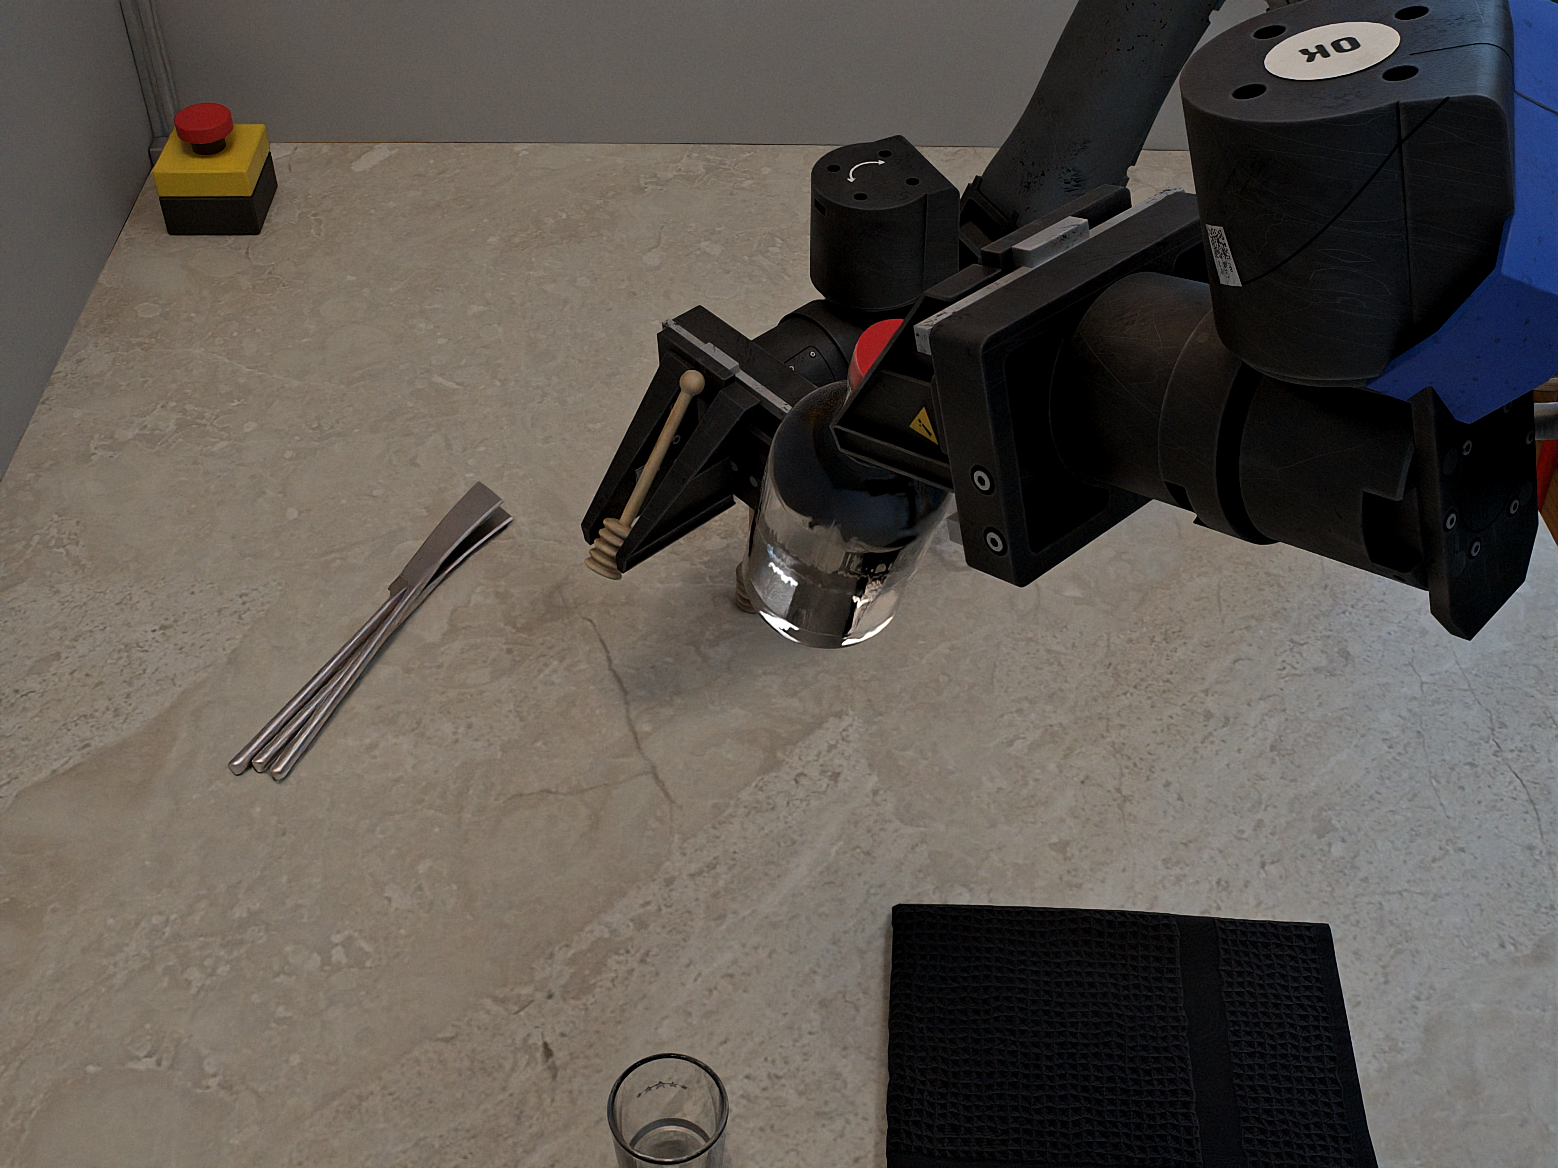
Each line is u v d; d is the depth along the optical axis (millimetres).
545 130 1277
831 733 859
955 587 939
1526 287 298
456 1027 729
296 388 1055
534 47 1228
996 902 785
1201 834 817
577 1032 729
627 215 1212
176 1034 722
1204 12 775
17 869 782
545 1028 730
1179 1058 716
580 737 852
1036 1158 681
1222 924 764
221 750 839
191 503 973
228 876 783
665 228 1200
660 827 812
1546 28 317
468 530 941
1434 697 887
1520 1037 738
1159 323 393
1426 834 820
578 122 1273
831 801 827
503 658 891
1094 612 928
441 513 973
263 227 1190
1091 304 410
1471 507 352
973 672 892
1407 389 328
